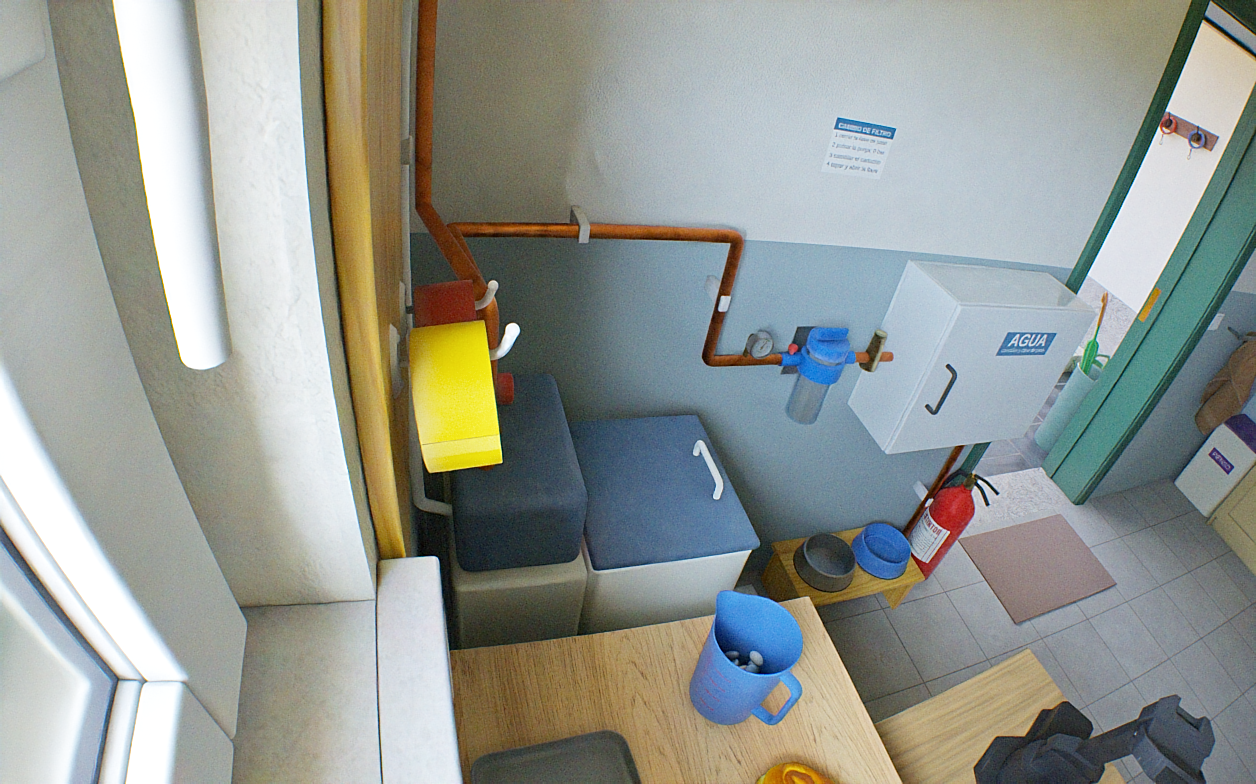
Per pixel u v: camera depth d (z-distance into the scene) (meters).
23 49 0.099
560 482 0.899
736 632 0.833
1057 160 1.342
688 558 1.014
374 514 0.366
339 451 0.278
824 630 0.948
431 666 0.326
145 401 0.193
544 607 0.997
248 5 0.160
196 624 0.220
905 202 1.316
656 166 1.128
